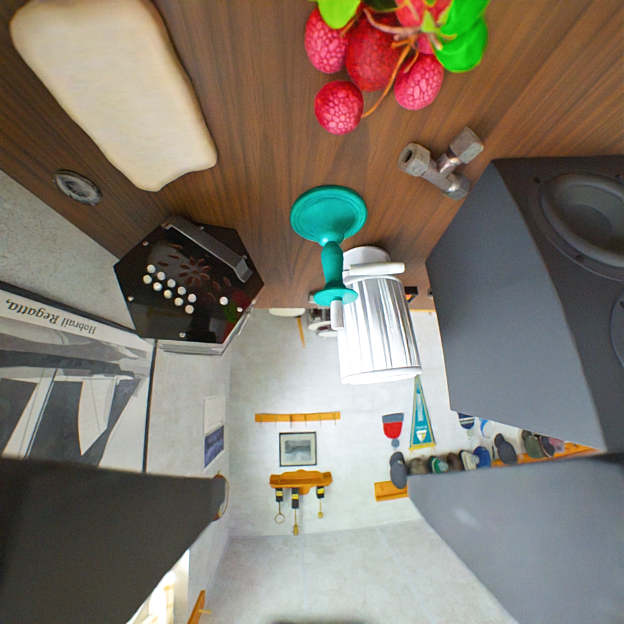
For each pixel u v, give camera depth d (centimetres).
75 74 10.3
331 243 24.6
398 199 23.7
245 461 149.0
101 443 41.7
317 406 166.0
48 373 31.5
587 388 11.0
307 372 173.6
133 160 16.5
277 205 25.0
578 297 12.6
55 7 7.8
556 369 13.1
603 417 10.3
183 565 73.6
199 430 101.7
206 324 23.9
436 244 31.9
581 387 11.3
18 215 27.0
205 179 20.4
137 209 23.2
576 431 11.5
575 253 13.5
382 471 153.0
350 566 104.6
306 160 19.1
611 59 9.9
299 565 106.8
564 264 13.5
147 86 11.6
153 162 17.0
